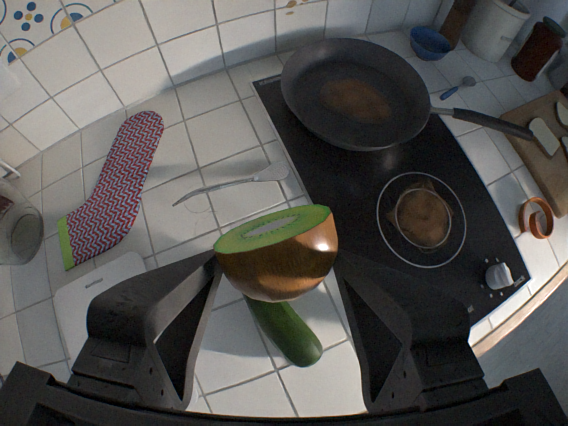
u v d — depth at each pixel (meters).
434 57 0.485
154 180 0.424
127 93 0.449
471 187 0.418
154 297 0.077
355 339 0.111
